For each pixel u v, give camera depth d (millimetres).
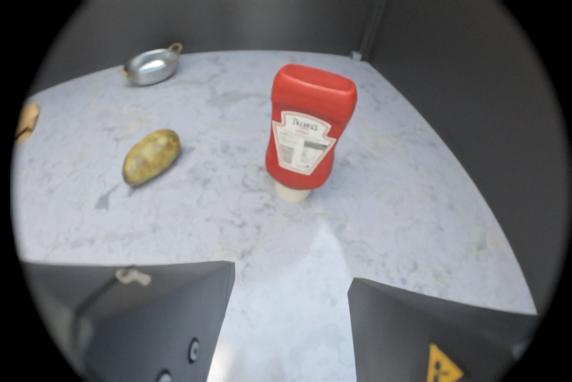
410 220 347
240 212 314
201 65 567
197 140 385
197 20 540
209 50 625
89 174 306
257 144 398
